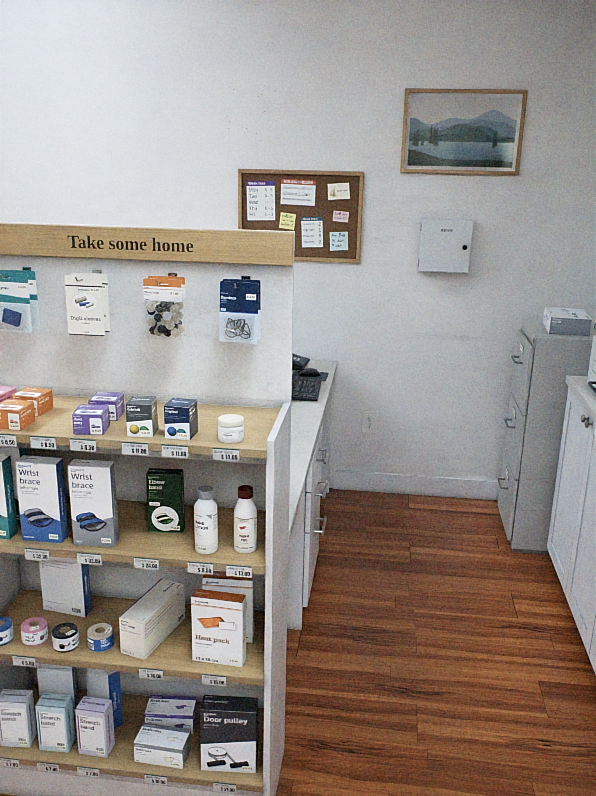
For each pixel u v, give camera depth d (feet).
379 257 12.663
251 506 6.184
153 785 7.006
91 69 12.332
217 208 12.751
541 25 11.353
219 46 11.991
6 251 6.503
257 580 7.265
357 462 13.806
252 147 12.387
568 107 11.639
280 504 6.378
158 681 7.761
